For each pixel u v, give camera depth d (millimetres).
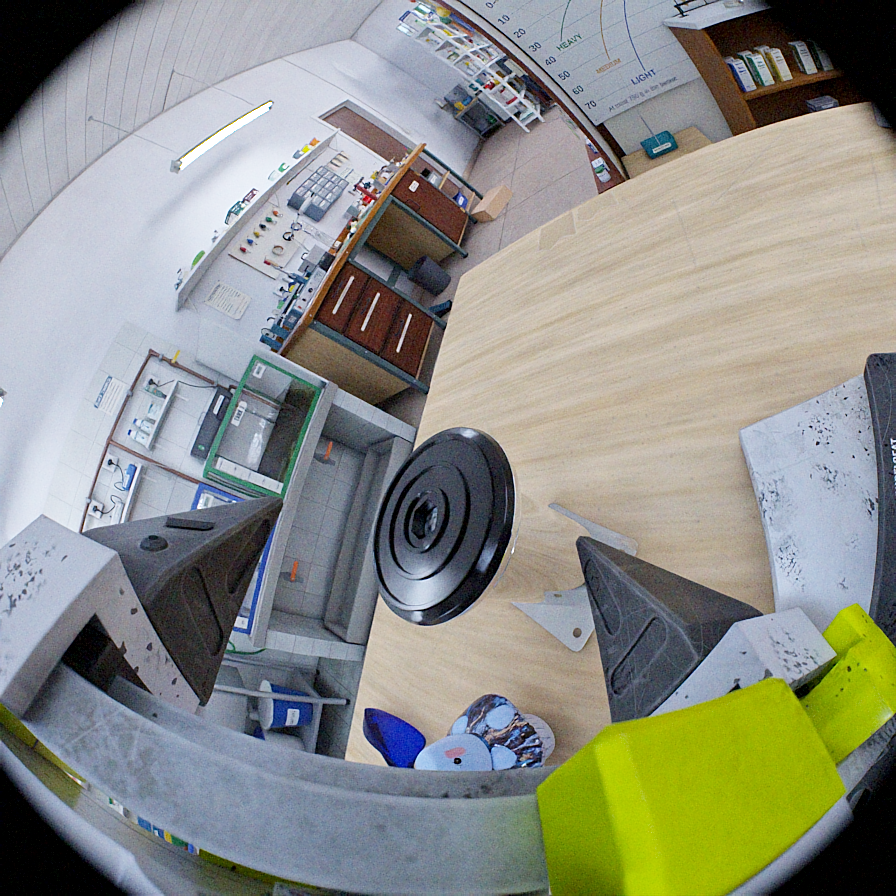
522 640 185
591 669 147
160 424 1614
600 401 211
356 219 2625
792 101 467
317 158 2563
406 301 2224
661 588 65
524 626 189
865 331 81
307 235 2451
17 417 950
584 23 630
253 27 1284
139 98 1001
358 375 2210
